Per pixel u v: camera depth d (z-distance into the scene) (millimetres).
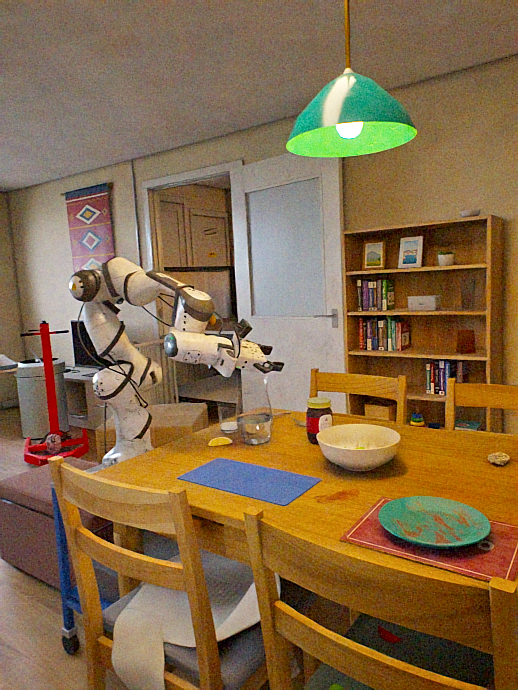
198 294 1445
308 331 3332
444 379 2824
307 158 3172
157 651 1126
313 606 1299
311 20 2153
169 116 3266
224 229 5924
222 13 2060
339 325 3157
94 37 2207
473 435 1534
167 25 2133
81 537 1136
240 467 1359
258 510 816
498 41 2464
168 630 1175
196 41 2283
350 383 1962
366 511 1078
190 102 3034
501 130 2702
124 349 1689
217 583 1344
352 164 3197
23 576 2278
